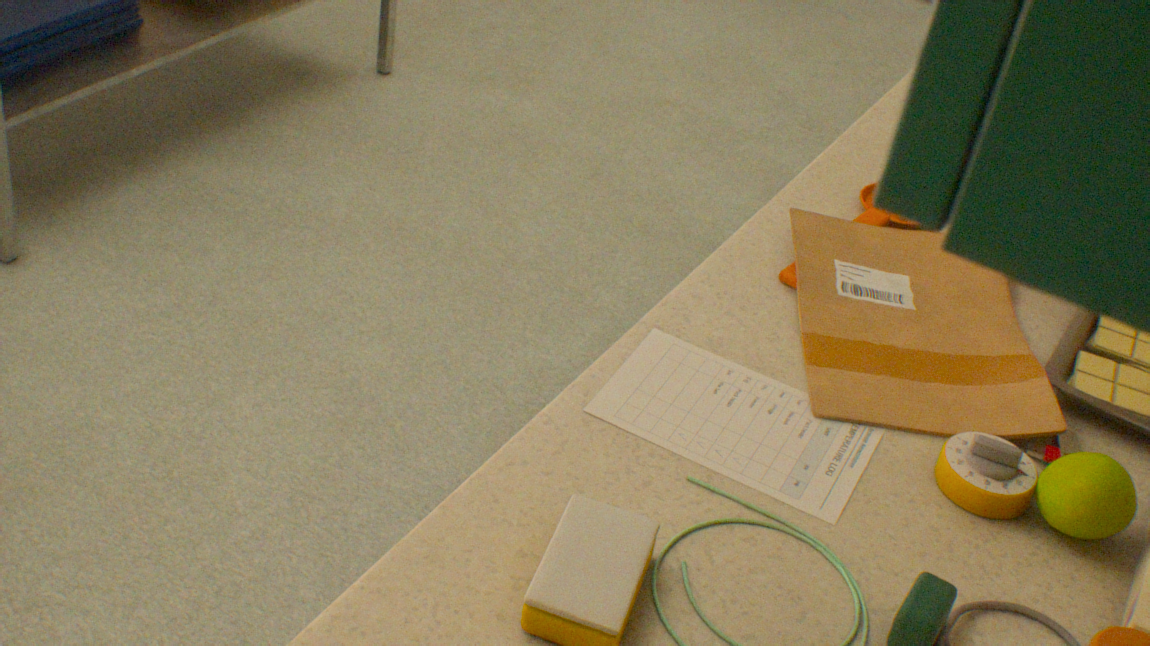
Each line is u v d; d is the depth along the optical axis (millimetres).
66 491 2184
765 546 988
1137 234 268
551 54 3777
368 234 2912
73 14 2768
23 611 1977
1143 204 265
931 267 1315
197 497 2209
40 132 3088
